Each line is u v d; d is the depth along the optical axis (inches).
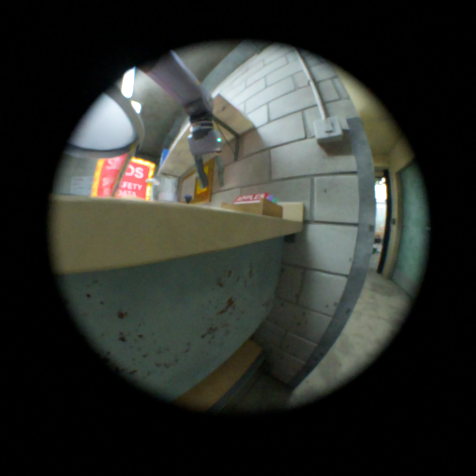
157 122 47.43
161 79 3.35
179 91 4.77
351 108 6.17
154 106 35.14
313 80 7.50
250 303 8.11
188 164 31.14
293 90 10.34
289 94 10.91
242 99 17.68
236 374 10.07
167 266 3.33
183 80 4.07
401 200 34.31
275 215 9.71
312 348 9.74
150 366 2.25
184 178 35.77
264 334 15.43
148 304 2.75
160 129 54.33
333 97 7.08
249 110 16.64
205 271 4.59
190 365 3.80
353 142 7.20
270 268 10.33
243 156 18.14
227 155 21.12
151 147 72.52
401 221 35.23
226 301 5.81
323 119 8.03
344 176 8.71
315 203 11.14
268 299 11.37
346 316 7.84
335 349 15.78
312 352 9.52
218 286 5.25
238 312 6.91
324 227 10.57
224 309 5.74
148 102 31.43
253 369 11.24
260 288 9.16
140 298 2.57
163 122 48.71
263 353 14.35
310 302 11.13
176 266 3.58
